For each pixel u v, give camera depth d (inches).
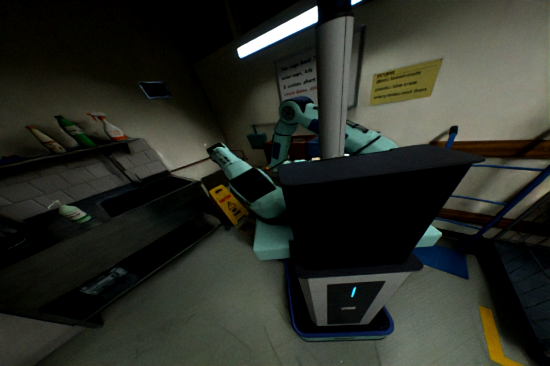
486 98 31.96
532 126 31.18
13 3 36.08
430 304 38.25
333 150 13.36
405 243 12.33
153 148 63.08
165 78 60.44
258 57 50.28
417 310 37.64
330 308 22.12
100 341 42.51
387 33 33.37
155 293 52.32
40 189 45.27
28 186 43.64
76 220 40.71
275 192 20.74
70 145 47.47
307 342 35.75
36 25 38.77
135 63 53.32
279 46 45.30
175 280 55.48
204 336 39.80
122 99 53.21
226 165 22.86
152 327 43.49
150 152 62.67
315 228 10.98
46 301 35.56
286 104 20.65
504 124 32.86
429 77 34.11
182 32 60.27
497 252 41.02
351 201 9.28
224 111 73.70
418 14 29.93
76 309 44.75
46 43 40.36
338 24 8.53
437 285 41.52
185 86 66.15
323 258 13.85
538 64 26.87
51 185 46.54
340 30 8.68
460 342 32.08
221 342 38.21
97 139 51.28
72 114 46.27
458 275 42.55
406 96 37.91
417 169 7.83
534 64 27.05
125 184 59.39
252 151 81.44
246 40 48.67
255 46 46.27
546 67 26.67
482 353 30.39
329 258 13.86
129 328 44.20
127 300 51.71
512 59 27.82
